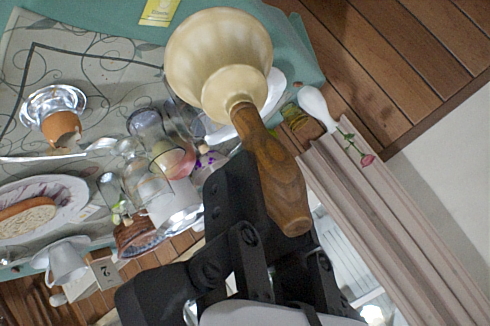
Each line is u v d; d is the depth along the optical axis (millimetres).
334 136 883
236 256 115
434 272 773
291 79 703
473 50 798
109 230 832
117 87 430
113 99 445
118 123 495
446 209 840
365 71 928
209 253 111
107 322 1388
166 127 584
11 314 1303
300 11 1011
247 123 181
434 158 853
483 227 798
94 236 808
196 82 214
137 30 370
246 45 217
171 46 225
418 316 783
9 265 665
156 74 453
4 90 327
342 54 956
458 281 748
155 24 375
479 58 792
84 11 310
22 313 1756
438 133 848
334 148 889
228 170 155
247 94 202
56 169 497
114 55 381
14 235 521
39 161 457
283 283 155
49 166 481
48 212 529
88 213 676
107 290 1409
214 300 122
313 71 730
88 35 336
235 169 152
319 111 756
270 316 96
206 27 216
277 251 158
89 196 585
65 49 333
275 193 142
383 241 841
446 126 838
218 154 738
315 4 989
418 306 795
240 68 199
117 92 438
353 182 872
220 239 118
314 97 753
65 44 328
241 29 221
